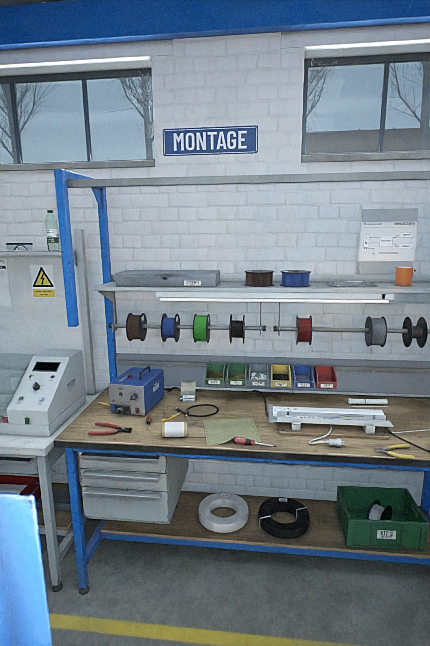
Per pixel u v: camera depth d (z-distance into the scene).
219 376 2.416
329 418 2.002
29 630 0.403
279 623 2.013
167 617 2.050
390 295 2.053
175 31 2.110
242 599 2.145
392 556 2.184
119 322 2.568
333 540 2.270
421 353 2.390
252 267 2.397
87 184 1.903
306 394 2.463
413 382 2.354
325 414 2.049
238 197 2.320
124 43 2.216
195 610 2.086
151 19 2.111
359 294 2.069
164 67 2.218
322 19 2.023
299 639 1.933
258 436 1.965
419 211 2.226
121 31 2.140
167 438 1.958
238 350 2.519
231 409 2.267
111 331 2.504
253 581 2.255
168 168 2.331
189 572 2.318
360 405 2.302
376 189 2.230
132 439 1.952
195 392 2.510
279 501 2.508
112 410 2.232
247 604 2.117
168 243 2.423
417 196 2.211
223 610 2.085
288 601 2.131
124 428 2.035
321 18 2.022
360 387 2.397
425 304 2.328
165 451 1.898
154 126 2.292
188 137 2.277
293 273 2.121
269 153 2.251
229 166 2.291
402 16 1.981
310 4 2.015
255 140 2.240
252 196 2.310
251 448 1.861
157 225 2.409
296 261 2.363
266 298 2.136
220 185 2.318
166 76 2.228
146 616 2.056
